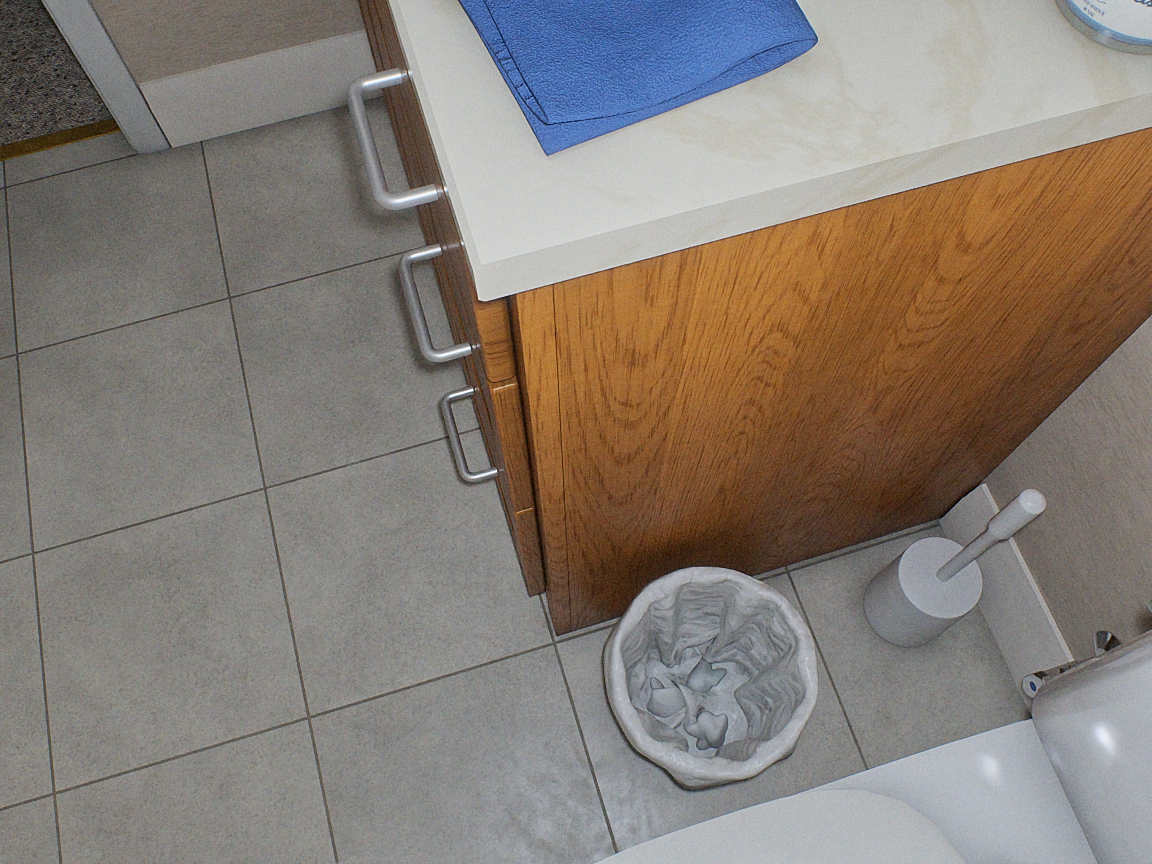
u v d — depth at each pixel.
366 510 1.271
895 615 1.123
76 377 1.356
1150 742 0.622
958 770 0.763
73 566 1.245
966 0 0.494
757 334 0.608
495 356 0.578
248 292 1.408
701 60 0.462
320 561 1.244
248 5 1.351
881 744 1.143
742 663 1.128
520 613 1.213
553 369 0.569
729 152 0.456
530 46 0.464
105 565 1.245
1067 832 0.743
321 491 1.282
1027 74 0.474
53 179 1.498
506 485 0.820
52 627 1.213
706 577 0.969
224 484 1.288
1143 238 0.652
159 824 1.118
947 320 0.678
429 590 1.226
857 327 0.643
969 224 0.561
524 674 1.183
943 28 0.486
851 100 0.468
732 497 0.900
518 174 0.453
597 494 0.783
